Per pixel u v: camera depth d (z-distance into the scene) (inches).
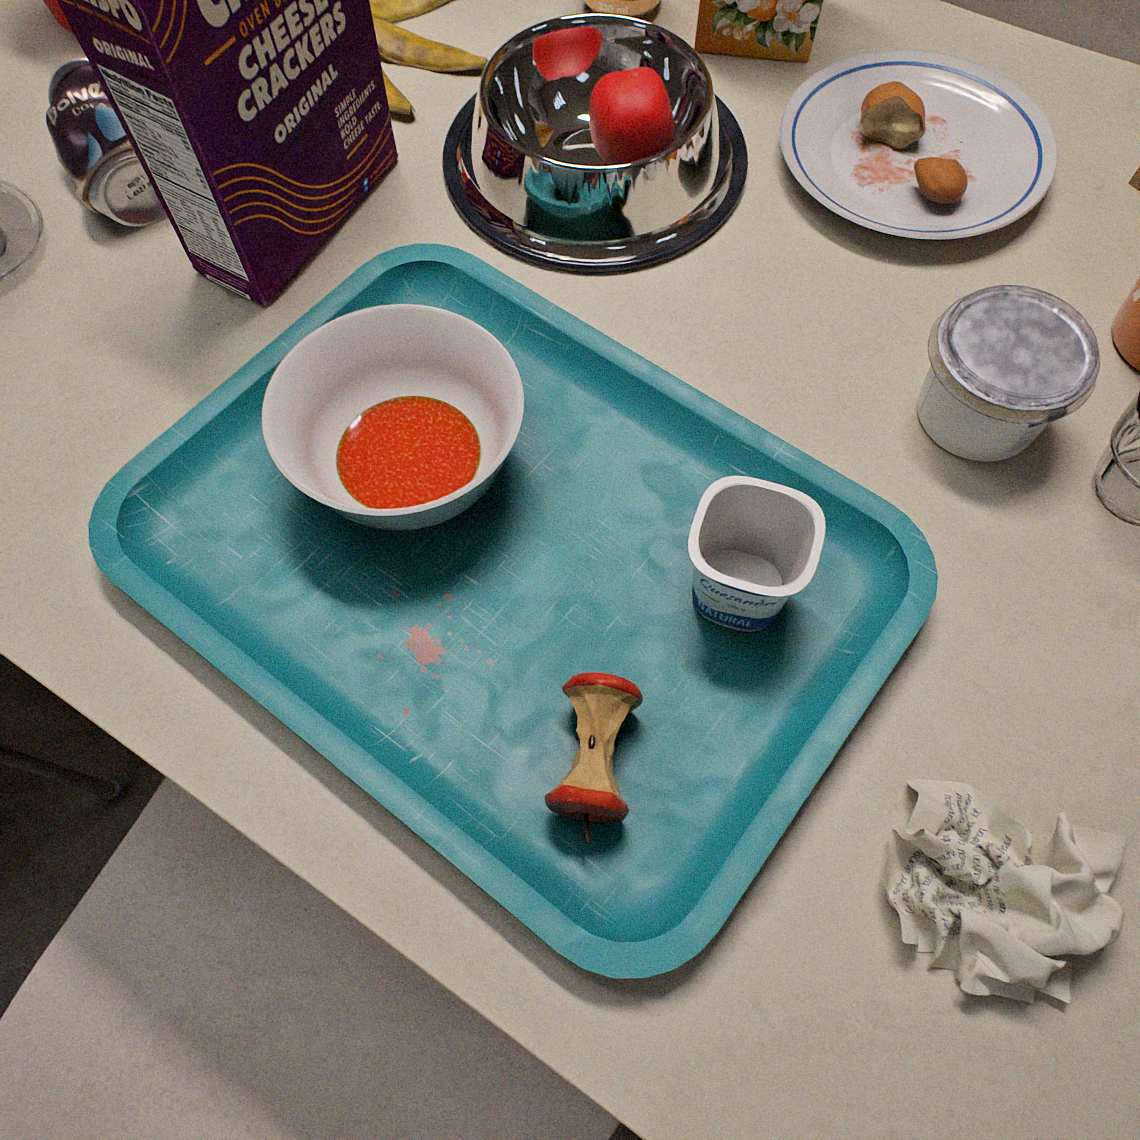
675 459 22.41
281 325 24.45
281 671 19.56
